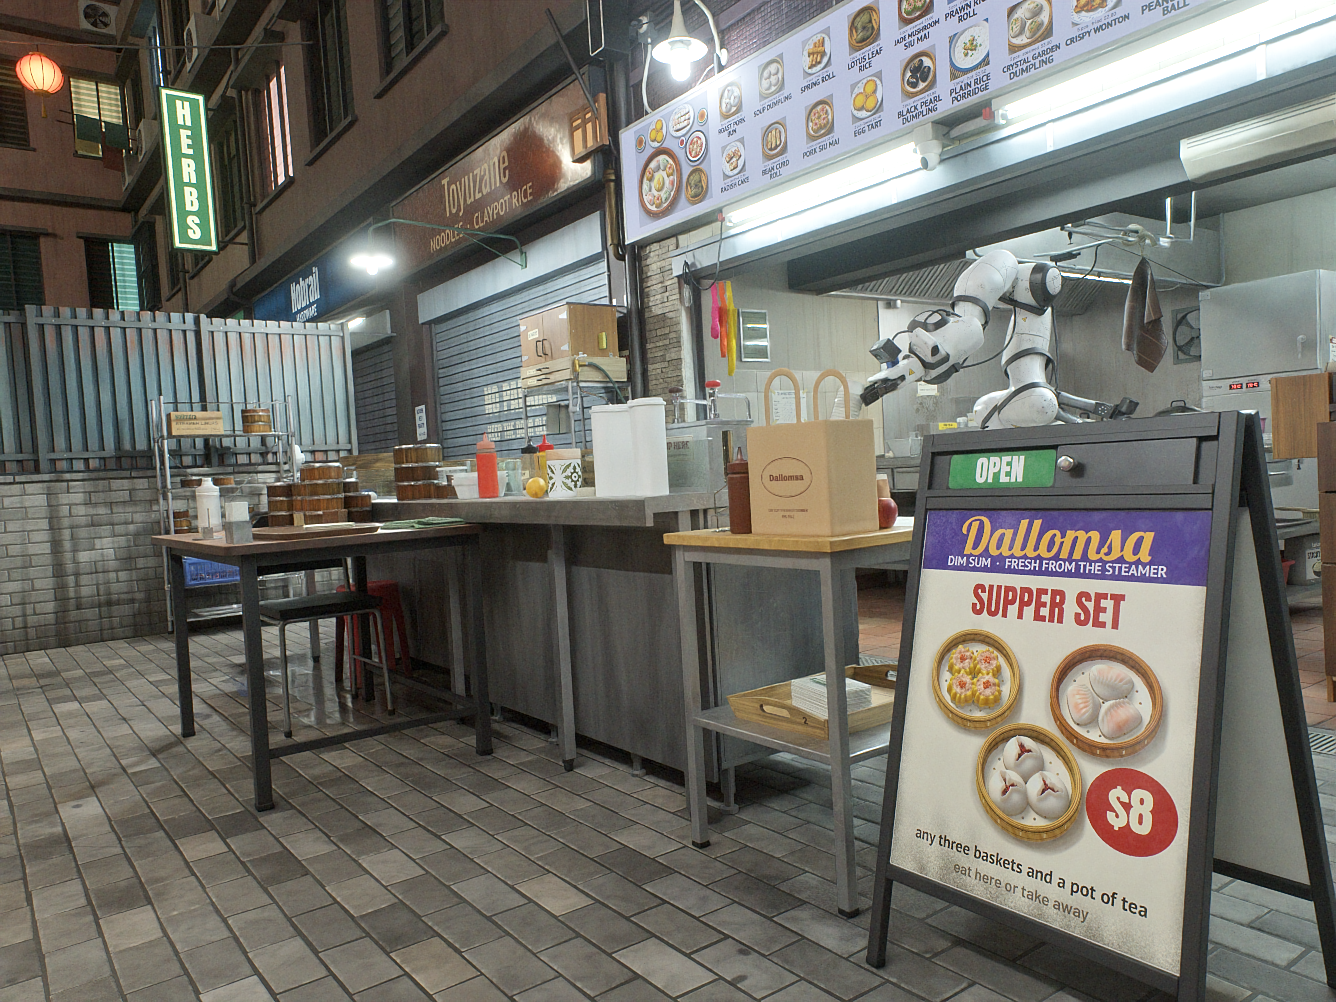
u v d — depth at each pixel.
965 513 1.752
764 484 2.076
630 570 2.726
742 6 4.878
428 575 4.369
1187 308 7.407
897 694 1.791
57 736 3.846
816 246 4.905
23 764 3.463
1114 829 1.445
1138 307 5.441
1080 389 8.154
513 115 6.846
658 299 5.637
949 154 3.915
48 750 3.635
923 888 1.677
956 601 1.734
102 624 6.305
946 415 7.182
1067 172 3.867
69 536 6.202
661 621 2.620
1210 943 1.779
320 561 4.083
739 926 1.922
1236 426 1.400
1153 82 3.262
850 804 1.929
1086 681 1.517
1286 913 1.878
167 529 6.526
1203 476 1.433
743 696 2.292
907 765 1.757
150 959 1.948
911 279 6.623
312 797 2.884
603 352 5.751
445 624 4.251
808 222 4.584
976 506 1.725
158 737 3.719
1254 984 1.640
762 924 1.926
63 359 6.284
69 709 4.334
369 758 3.253
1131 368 7.798
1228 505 1.388
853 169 4.298
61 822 2.820
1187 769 1.379
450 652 3.624
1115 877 1.432
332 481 3.581
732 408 5.722
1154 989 1.640
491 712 3.784
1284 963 1.701
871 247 5.662
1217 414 1.423
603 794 2.748
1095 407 4.359
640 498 2.341
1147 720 1.433
